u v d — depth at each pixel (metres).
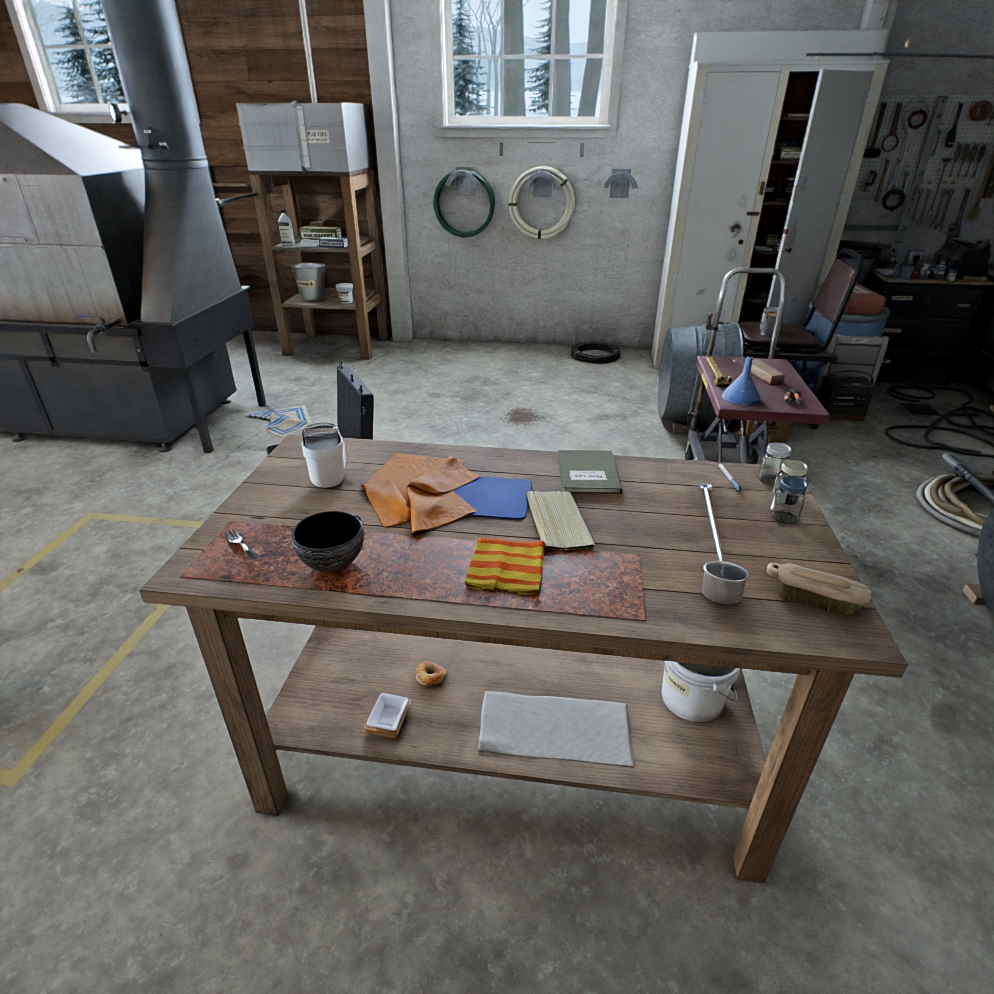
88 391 3.532
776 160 4.105
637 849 1.704
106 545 2.895
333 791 1.849
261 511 1.558
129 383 3.467
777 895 1.605
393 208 4.894
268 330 5.707
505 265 5.124
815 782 1.875
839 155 3.941
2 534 2.970
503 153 4.704
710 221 4.305
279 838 1.729
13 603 2.554
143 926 1.542
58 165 2.949
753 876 1.618
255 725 1.604
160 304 3.243
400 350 5.260
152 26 2.820
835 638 1.184
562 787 1.860
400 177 4.846
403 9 4.329
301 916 1.562
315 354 5.172
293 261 5.348
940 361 4.491
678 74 4.307
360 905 1.584
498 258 5.103
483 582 1.308
